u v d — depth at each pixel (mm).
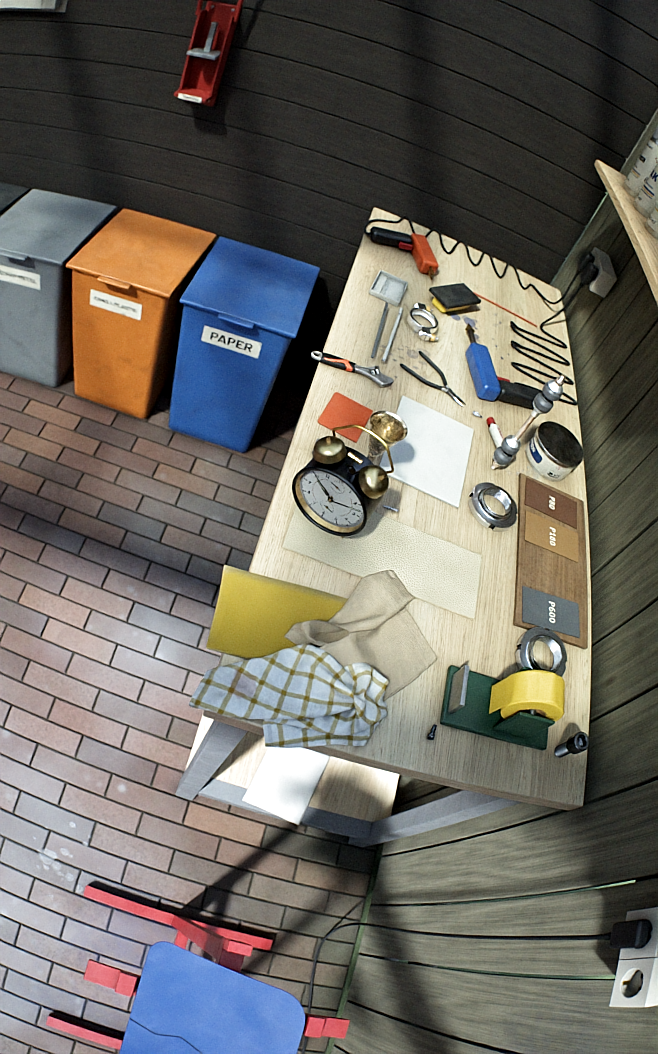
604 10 1027
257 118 1566
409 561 975
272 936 1374
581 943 680
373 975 1228
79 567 1786
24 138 1695
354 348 1218
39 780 1434
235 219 1870
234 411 2002
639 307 1182
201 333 1757
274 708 785
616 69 1162
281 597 886
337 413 1103
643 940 514
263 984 617
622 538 1034
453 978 930
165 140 1667
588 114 1305
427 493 1062
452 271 1504
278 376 2376
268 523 948
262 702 788
